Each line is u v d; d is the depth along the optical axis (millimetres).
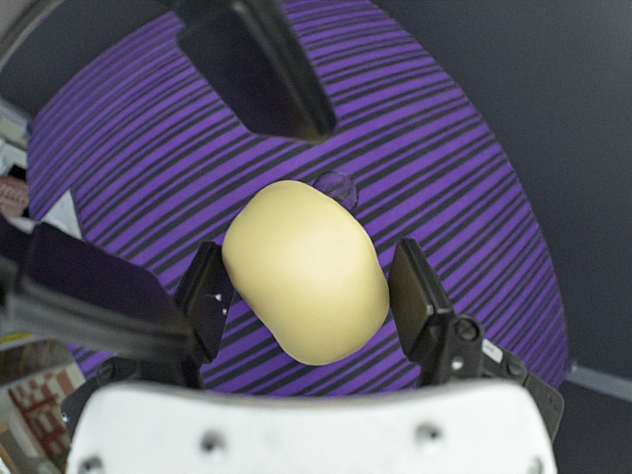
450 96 475
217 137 423
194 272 80
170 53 434
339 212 95
